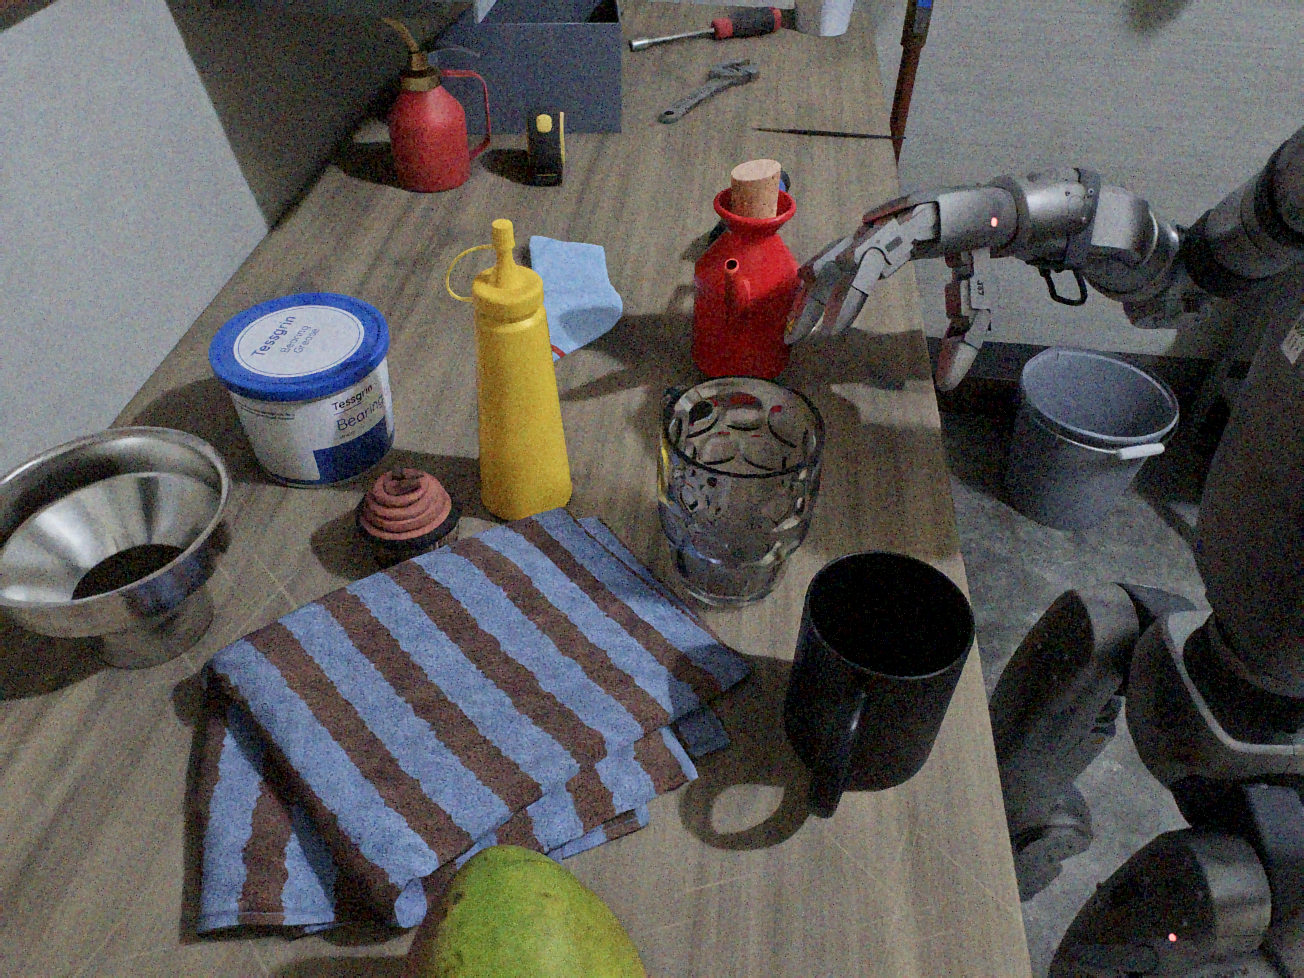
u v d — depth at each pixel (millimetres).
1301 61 1616
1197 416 2049
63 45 646
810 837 494
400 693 519
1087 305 1964
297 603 602
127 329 744
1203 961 573
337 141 1093
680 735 530
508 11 1154
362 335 656
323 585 613
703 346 761
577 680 528
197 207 824
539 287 560
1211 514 662
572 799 486
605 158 1074
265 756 506
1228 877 663
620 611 580
